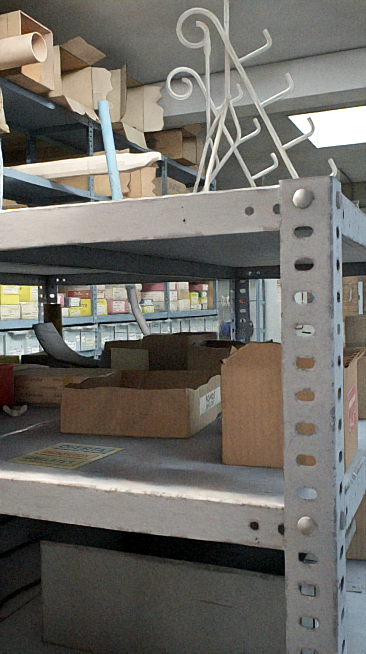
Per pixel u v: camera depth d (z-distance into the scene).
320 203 0.486
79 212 0.571
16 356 1.447
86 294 3.522
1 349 2.708
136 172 3.758
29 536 1.079
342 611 0.521
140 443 0.747
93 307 3.414
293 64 3.752
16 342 2.792
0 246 0.604
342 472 0.518
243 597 0.649
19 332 2.771
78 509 0.583
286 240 0.497
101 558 0.713
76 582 0.726
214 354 1.170
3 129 2.322
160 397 0.774
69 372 1.078
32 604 0.842
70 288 3.558
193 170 4.726
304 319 0.494
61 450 0.715
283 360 0.502
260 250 1.117
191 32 3.357
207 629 0.666
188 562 0.672
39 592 0.879
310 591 0.665
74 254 0.953
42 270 1.625
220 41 3.480
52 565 0.738
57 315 1.692
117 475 0.609
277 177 7.324
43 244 0.586
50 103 3.068
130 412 0.790
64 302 3.286
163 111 4.083
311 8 3.114
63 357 1.471
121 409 0.793
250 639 0.648
